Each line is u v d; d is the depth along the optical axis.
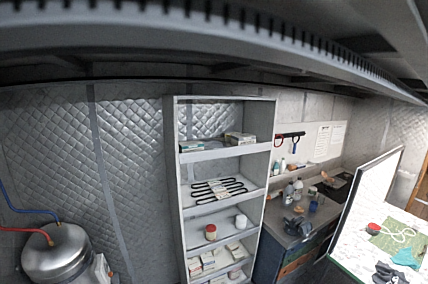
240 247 1.565
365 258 1.030
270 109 1.103
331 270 1.692
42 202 0.860
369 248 1.111
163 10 0.157
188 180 1.322
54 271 0.617
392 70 0.656
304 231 1.122
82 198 0.984
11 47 0.142
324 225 1.330
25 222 0.786
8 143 0.699
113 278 1.162
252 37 0.209
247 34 0.209
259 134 1.231
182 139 1.214
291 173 1.669
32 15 0.103
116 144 1.015
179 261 1.326
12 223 0.668
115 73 0.906
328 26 0.355
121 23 0.142
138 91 0.996
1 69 0.597
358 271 0.939
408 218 1.371
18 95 0.678
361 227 1.348
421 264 0.862
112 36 0.176
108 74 0.889
